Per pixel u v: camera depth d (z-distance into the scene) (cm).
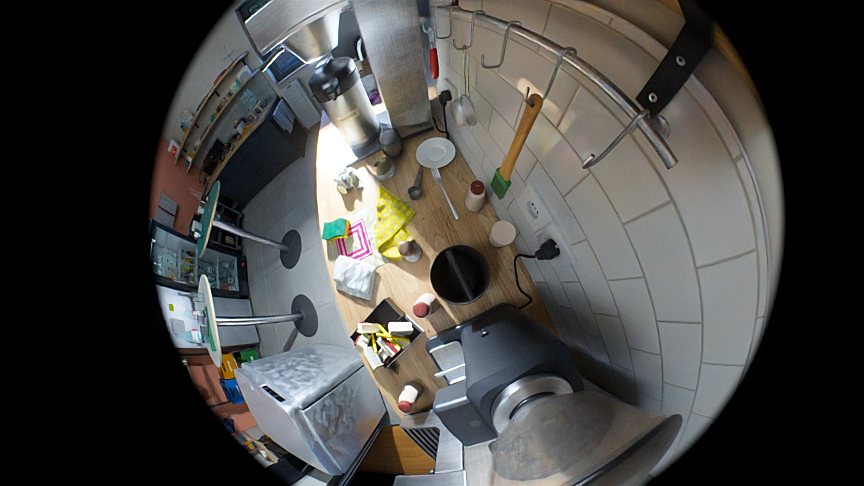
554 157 23.1
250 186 128.4
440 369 37.2
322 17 13.2
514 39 16.1
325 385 50.0
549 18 9.8
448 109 54.8
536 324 25.7
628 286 16.8
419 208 55.6
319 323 112.8
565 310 36.6
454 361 38.3
